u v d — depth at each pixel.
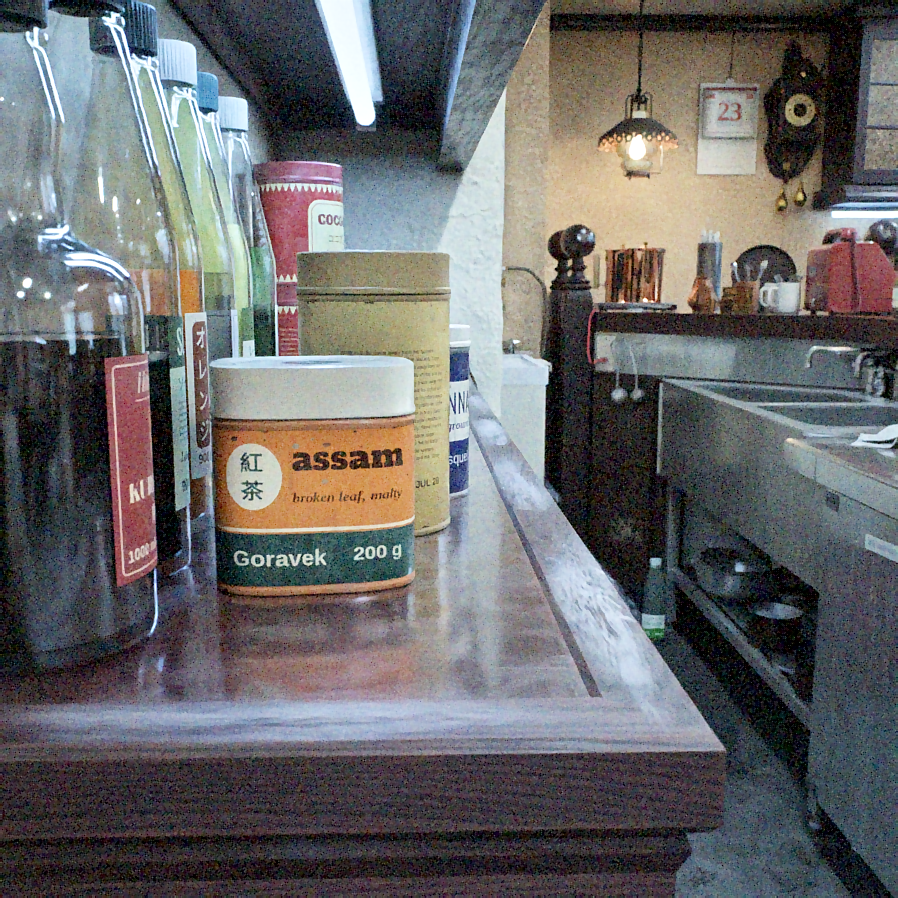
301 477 0.457
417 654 0.391
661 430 3.182
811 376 2.945
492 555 0.537
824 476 1.837
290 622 0.428
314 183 1.205
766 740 2.439
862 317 2.668
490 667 0.377
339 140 1.604
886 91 4.139
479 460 0.835
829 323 2.863
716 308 3.627
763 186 4.503
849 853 1.950
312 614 0.439
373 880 0.327
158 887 0.325
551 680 0.365
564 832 0.316
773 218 4.529
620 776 0.312
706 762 0.312
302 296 0.568
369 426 0.459
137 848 0.320
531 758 0.310
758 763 2.320
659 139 4.080
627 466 3.406
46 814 0.308
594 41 4.376
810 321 2.899
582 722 0.323
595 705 0.336
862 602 1.729
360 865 0.323
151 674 0.370
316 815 0.311
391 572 0.475
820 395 2.838
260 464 0.454
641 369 3.322
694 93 4.426
